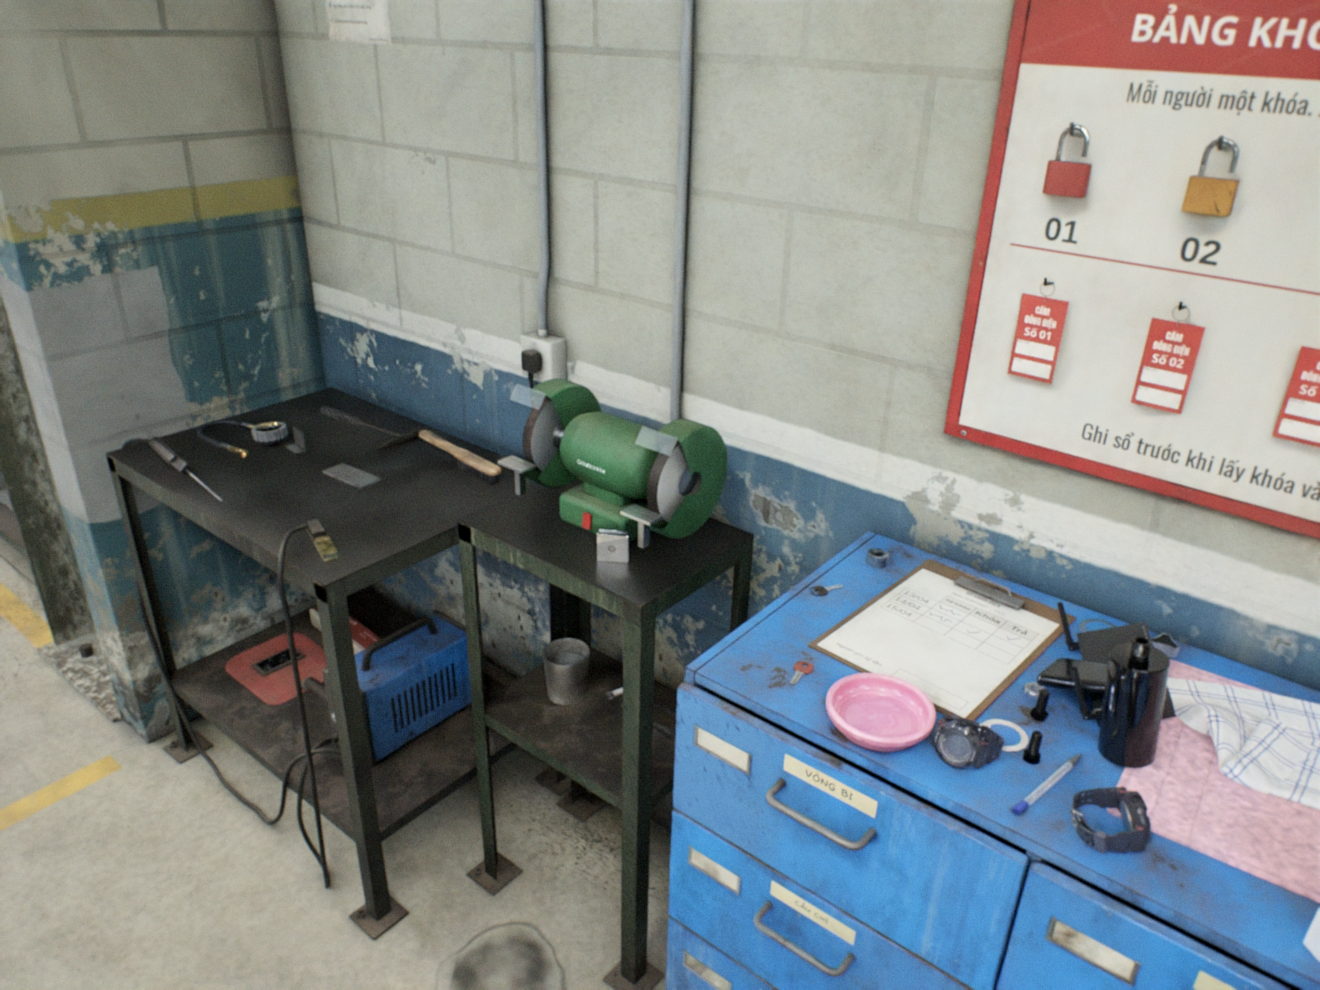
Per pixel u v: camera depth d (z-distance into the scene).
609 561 1.560
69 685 2.585
